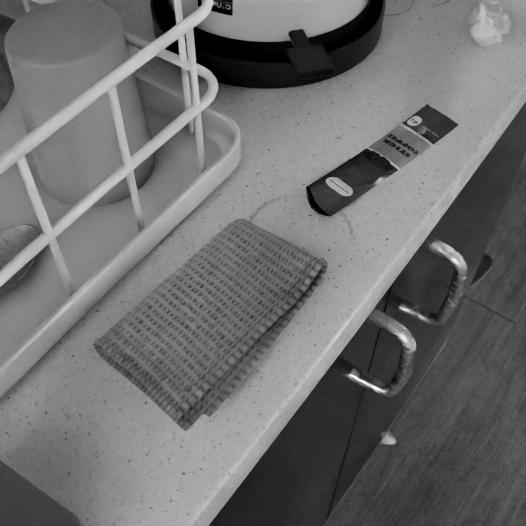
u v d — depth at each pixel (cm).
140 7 54.2
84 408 33.3
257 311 35.1
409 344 47.7
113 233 39.3
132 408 33.3
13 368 32.9
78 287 37.1
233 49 46.6
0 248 38.3
